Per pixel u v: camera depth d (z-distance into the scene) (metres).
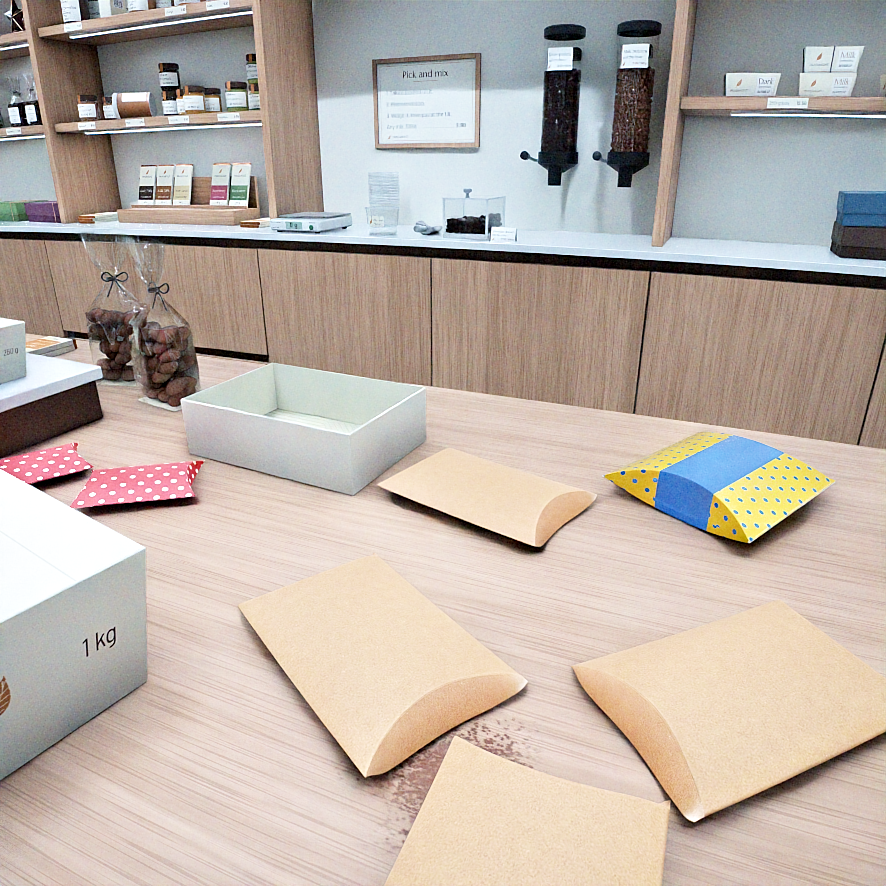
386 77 2.046
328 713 0.316
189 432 0.620
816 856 0.259
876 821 0.273
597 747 0.314
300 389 0.712
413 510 0.530
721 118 1.745
